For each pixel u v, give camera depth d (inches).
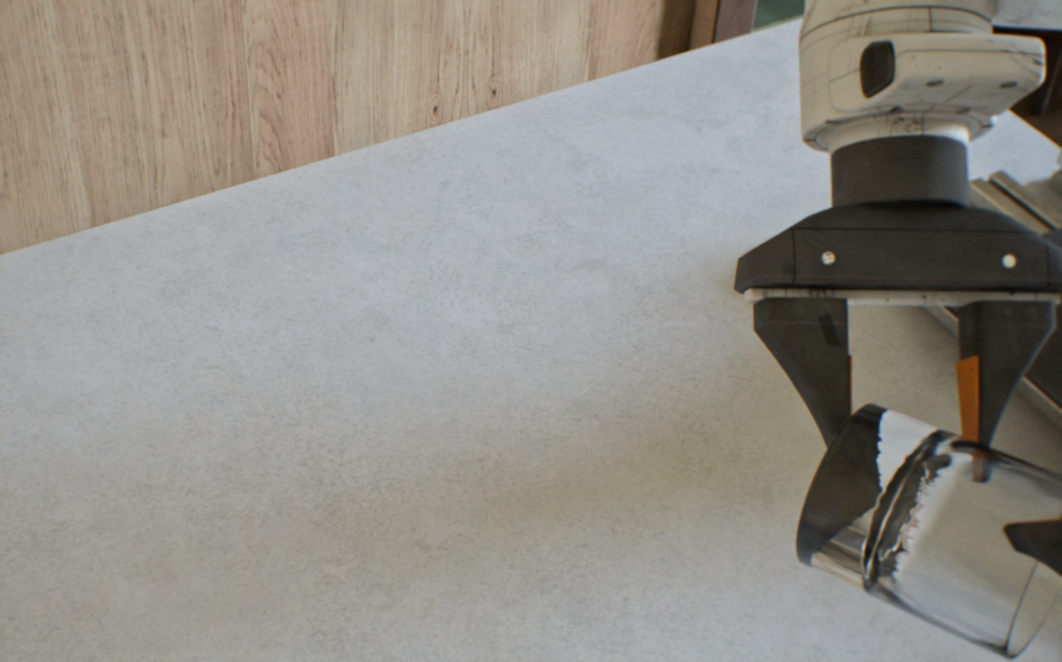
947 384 51.78
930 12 29.82
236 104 87.61
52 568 46.79
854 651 44.44
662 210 58.22
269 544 47.35
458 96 96.11
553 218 57.95
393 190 59.20
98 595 46.07
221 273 55.99
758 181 59.36
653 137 61.35
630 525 47.73
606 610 45.52
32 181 84.91
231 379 52.26
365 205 58.59
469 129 61.83
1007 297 31.03
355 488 48.87
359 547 47.23
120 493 48.82
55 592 46.17
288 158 93.36
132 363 52.84
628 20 98.33
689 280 55.49
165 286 55.53
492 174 59.82
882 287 30.68
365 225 57.78
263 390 51.89
